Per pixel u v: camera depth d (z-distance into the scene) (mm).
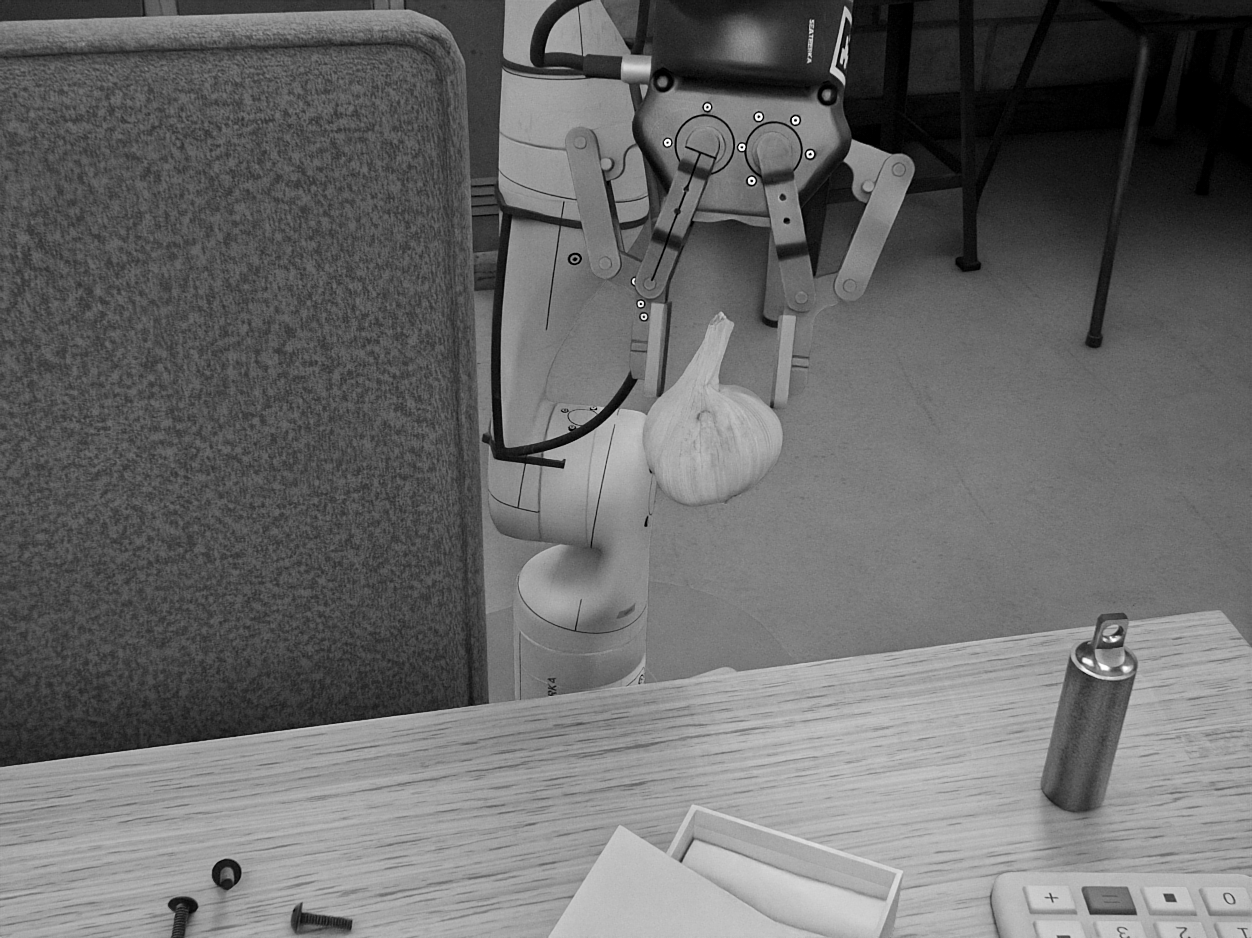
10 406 726
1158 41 3084
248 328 720
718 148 632
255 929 599
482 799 655
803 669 724
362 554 784
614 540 1054
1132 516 2092
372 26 678
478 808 651
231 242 699
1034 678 723
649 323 657
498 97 2374
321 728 687
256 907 607
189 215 691
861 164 642
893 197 635
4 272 694
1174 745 690
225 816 644
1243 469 2187
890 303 2547
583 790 661
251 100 675
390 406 750
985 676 723
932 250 2702
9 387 722
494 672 1368
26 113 663
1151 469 2182
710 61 612
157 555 765
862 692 713
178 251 699
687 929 562
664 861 576
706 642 1406
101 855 626
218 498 760
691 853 610
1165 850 641
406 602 802
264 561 776
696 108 639
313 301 718
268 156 685
